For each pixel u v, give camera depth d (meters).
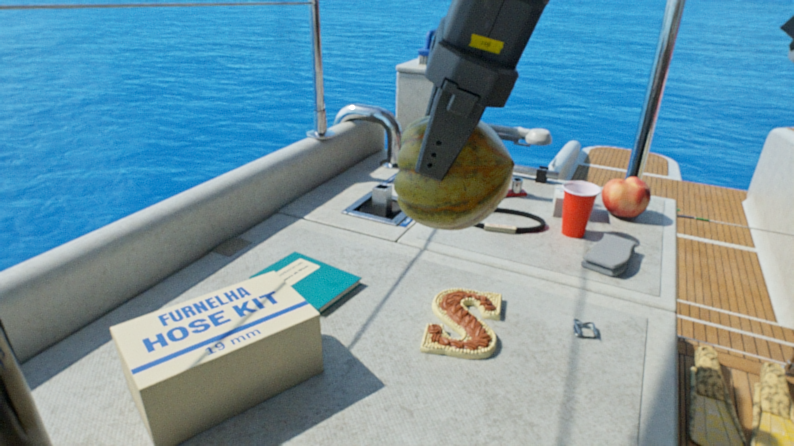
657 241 0.971
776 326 3.111
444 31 0.318
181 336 0.556
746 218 5.091
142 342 0.545
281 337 0.573
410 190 0.365
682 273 4.124
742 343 2.571
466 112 0.313
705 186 5.848
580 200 0.932
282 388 0.603
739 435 1.732
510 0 0.293
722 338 2.604
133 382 0.509
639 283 0.837
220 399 0.551
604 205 1.068
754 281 4.036
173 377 0.504
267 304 0.611
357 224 1.015
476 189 0.360
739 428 1.750
